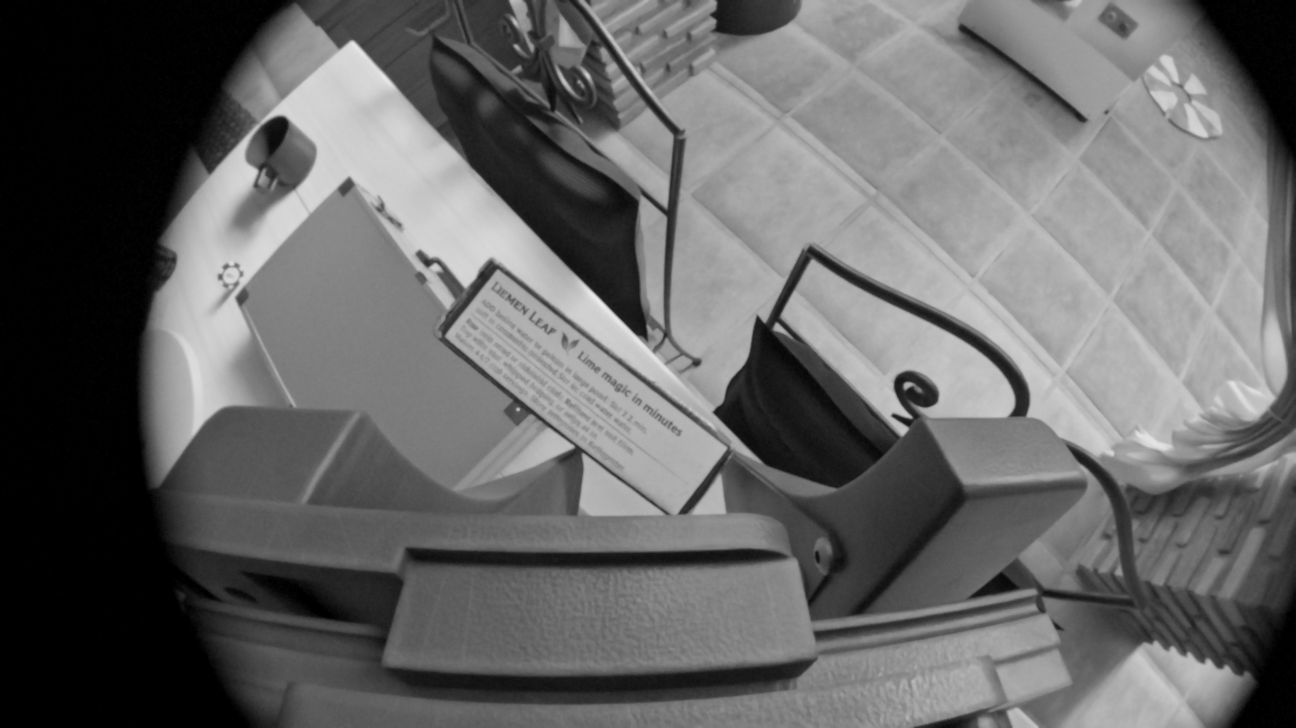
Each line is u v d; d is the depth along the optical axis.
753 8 1.383
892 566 0.053
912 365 1.300
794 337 0.492
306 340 0.404
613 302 0.648
